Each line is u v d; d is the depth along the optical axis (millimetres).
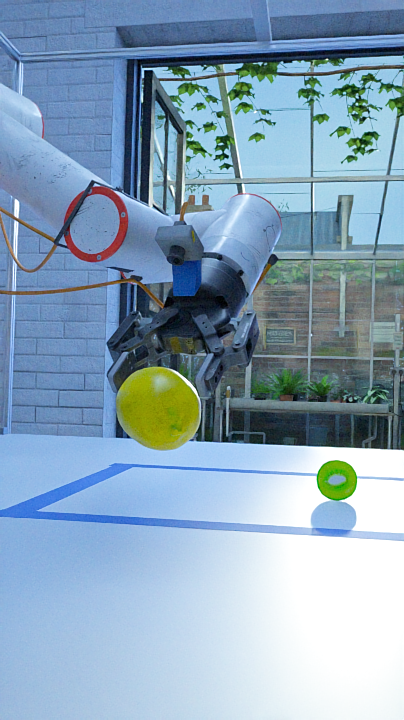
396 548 661
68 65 2727
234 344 611
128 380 600
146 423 568
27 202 768
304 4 2573
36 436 1712
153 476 1089
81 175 742
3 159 769
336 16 2575
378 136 4551
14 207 1765
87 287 784
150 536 682
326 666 384
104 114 2697
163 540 667
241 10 2613
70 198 728
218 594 506
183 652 397
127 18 2687
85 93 2713
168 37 2771
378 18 2580
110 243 695
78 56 1748
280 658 393
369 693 352
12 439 1619
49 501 851
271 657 394
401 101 4213
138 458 1319
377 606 489
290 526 745
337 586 534
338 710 333
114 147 2724
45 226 2727
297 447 1622
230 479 1080
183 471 1156
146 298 2974
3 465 1167
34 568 559
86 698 338
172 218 803
